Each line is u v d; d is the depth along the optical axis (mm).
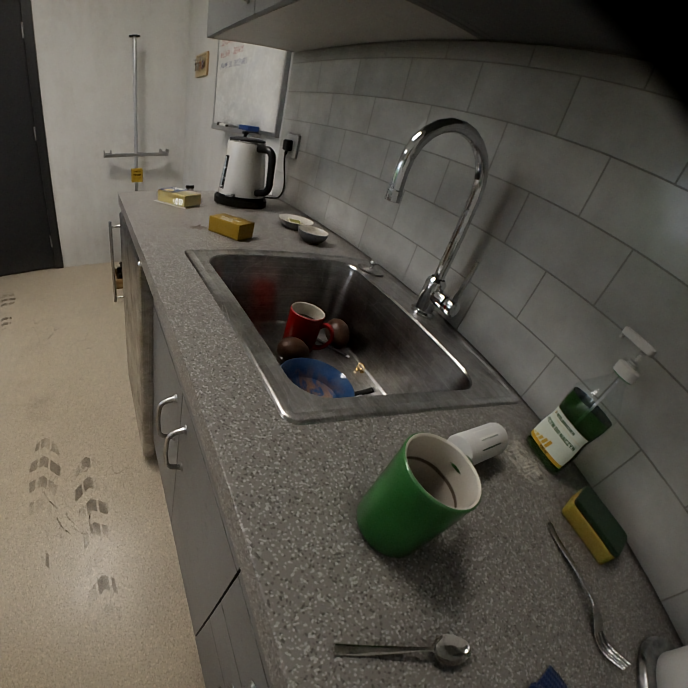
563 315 339
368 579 278
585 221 257
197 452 629
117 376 1816
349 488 336
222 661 619
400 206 608
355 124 633
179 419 759
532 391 423
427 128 306
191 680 987
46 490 1396
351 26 399
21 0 1086
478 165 341
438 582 272
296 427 385
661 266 178
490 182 383
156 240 736
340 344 748
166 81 1657
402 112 490
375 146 605
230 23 537
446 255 481
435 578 274
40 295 2394
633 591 233
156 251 691
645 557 244
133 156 1968
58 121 1776
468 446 323
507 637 232
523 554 281
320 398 412
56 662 1010
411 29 325
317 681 230
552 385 384
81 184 2179
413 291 653
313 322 677
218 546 561
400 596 267
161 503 1369
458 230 438
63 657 1021
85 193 2240
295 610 265
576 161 232
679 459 199
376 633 249
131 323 1187
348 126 658
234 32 595
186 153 2041
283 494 332
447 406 415
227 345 476
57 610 1113
